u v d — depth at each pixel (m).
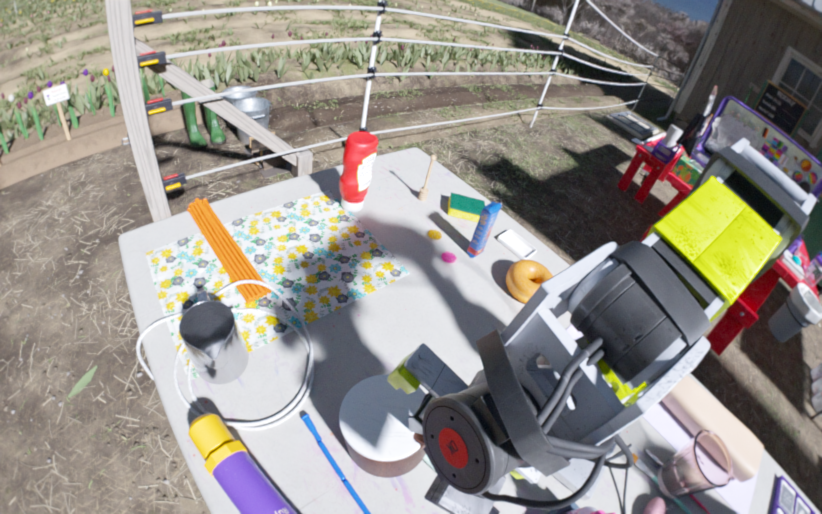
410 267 0.629
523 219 2.135
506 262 0.684
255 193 0.700
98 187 1.664
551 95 4.514
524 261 0.632
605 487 0.388
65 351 1.003
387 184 0.802
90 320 1.125
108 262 1.338
